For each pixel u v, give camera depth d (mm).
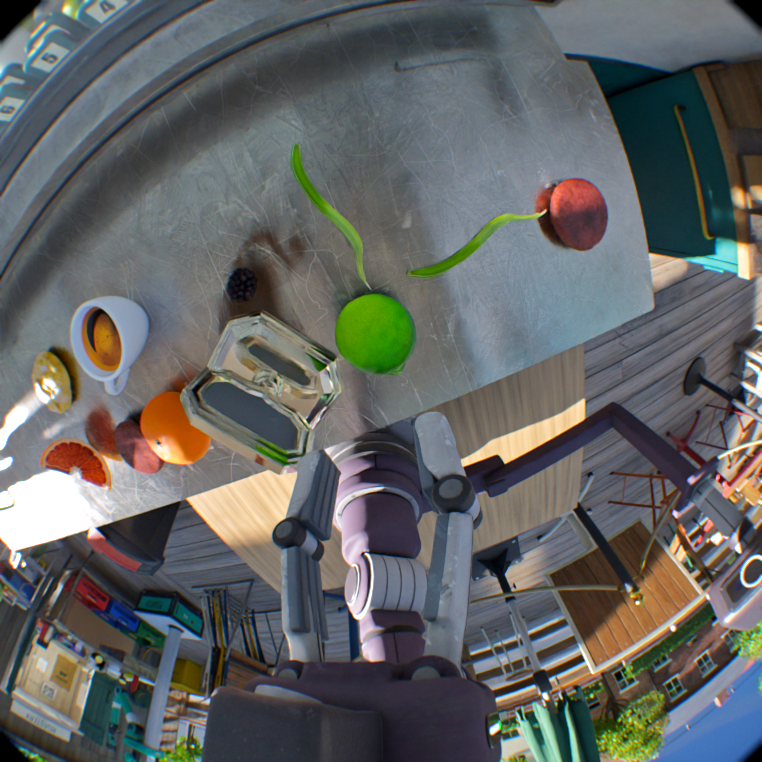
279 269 225
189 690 2585
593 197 201
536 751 674
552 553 2117
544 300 256
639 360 1429
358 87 167
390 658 180
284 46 154
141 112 121
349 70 176
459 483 85
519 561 2065
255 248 215
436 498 85
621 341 1365
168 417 218
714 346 1474
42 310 194
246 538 571
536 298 254
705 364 1497
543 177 208
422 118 183
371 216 215
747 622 72
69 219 183
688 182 369
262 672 1461
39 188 103
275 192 199
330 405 269
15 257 138
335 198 207
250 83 169
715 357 1524
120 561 1037
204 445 244
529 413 507
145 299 216
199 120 177
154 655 2861
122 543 1010
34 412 237
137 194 195
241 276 202
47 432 251
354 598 242
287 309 238
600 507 1949
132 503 308
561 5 120
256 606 2055
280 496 527
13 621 1001
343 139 186
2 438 242
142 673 1376
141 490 300
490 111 181
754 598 72
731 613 83
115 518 319
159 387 251
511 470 371
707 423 1813
